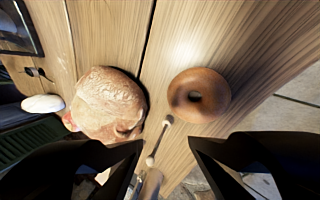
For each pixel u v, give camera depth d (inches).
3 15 11.34
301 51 4.65
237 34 5.10
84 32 9.15
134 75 8.51
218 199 2.25
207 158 2.86
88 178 122.89
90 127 6.92
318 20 4.34
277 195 37.11
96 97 6.45
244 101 5.92
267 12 4.61
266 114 29.92
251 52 5.12
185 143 8.76
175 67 6.85
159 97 8.23
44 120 92.78
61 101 15.18
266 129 31.23
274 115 29.38
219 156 2.01
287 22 4.53
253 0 4.64
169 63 6.92
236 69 5.55
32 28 11.55
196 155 3.16
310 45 4.55
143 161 12.46
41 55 12.76
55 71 13.48
